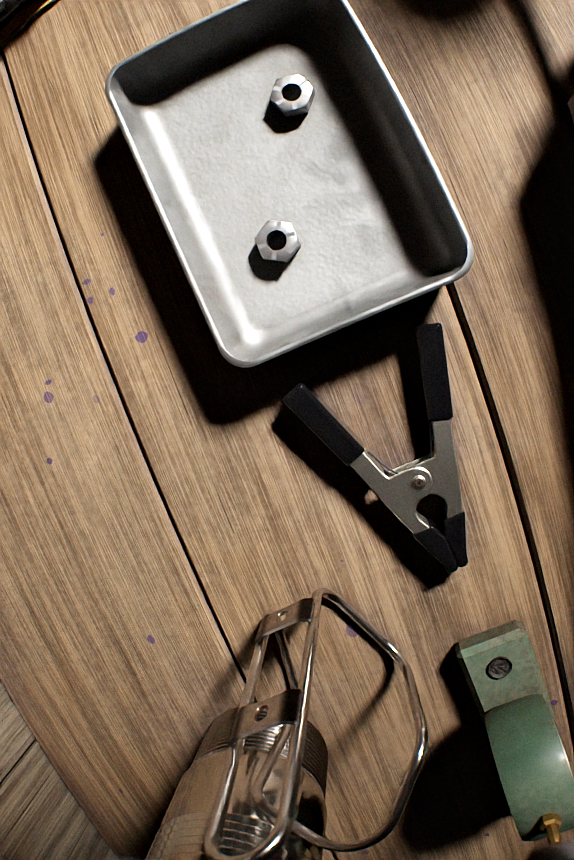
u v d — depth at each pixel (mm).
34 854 290
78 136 255
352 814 310
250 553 284
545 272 238
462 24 219
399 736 293
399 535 271
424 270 240
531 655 258
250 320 257
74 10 242
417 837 307
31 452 293
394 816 196
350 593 280
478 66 223
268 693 299
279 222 239
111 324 272
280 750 255
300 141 238
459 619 275
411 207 237
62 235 267
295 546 280
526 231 235
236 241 251
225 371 268
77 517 296
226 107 239
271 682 297
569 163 226
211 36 222
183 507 284
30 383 285
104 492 290
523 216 234
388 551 273
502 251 239
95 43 244
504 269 240
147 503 288
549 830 199
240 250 252
